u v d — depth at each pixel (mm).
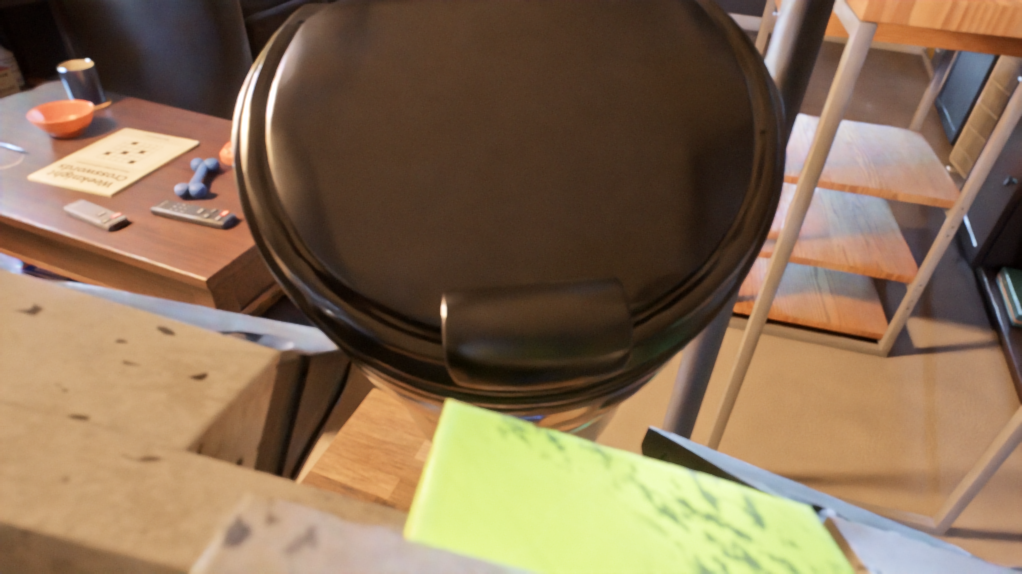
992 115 2463
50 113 1516
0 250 1369
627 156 84
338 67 89
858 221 1783
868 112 3205
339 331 83
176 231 1202
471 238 79
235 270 1150
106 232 1188
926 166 1580
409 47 89
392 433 489
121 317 61
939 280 2018
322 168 83
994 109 2467
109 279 1267
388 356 82
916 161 1601
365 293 77
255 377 59
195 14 2255
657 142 85
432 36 90
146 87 2544
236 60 2386
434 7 92
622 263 78
